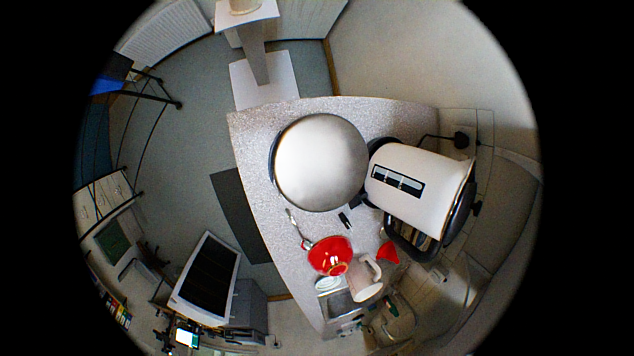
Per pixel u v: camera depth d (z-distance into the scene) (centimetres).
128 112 50.4
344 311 65.7
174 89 69.0
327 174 17.4
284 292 177.5
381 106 25.9
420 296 42.4
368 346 78.5
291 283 38.2
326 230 33.2
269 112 22.3
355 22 42.2
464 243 24.8
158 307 60.2
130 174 73.6
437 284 30.9
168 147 85.2
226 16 17.0
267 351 84.7
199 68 70.1
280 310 152.0
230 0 10.9
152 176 86.5
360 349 77.6
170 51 41.8
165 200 98.1
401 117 27.8
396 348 35.0
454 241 29.5
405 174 17.8
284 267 34.9
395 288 54.5
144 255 96.9
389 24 26.5
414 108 27.7
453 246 29.6
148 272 70.8
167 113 74.6
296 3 34.0
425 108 28.4
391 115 27.1
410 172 17.1
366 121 26.4
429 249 15.9
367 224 35.8
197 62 66.9
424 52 22.5
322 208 18.9
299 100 22.7
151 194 90.8
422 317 35.6
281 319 137.0
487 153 15.4
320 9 40.6
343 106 24.5
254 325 96.9
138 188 82.5
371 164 25.1
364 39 45.6
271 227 29.7
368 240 38.4
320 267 30.5
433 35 14.2
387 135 28.5
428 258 15.6
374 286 33.0
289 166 16.1
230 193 113.3
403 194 17.8
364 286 28.6
